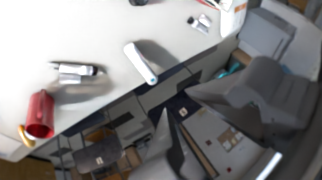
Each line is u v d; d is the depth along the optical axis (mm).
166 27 299
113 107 1572
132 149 2920
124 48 265
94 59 252
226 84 58
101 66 276
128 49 250
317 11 1325
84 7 162
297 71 1403
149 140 3340
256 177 1806
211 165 2677
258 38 1377
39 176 964
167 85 1911
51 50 172
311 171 513
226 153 2799
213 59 2133
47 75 196
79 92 285
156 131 74
